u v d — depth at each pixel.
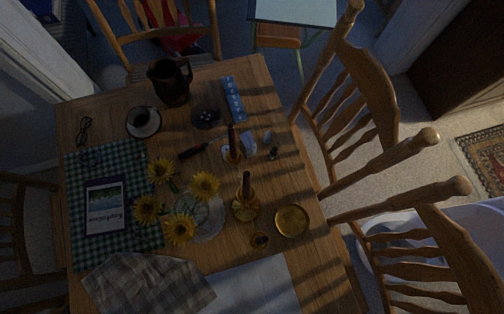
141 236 0.899
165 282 0.855
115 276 0.856
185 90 0.984
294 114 1.265
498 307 0.564
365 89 0.808
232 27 2.124
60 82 1.171
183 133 1.019
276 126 1.022
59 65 1.204
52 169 1.775
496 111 1.862
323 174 1.739
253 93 1.069
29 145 1.493
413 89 1.926
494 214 0.980
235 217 0.907
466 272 0.628
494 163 1.739
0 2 0.921
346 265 1.146
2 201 1.011
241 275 0.859
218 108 1.050
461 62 1.540
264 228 0.905
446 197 0.600
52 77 1.117
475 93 1.514
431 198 0.627
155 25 1.650
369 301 1.505
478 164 1.738
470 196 1.681
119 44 1.331
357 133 1.825
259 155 0.987
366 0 2.191
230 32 2.108
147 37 1.340
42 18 1.522
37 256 1.605
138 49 2.069
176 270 0.866
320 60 0.923
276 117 1.034
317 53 2.035
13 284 0.911
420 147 0.625
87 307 0.837
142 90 1.080
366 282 1.536
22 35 0.993
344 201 1.682
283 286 0.848
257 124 1.026
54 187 1.258
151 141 1.010
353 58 0.806
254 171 0.968
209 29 1.326
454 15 1.498
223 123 1.029
